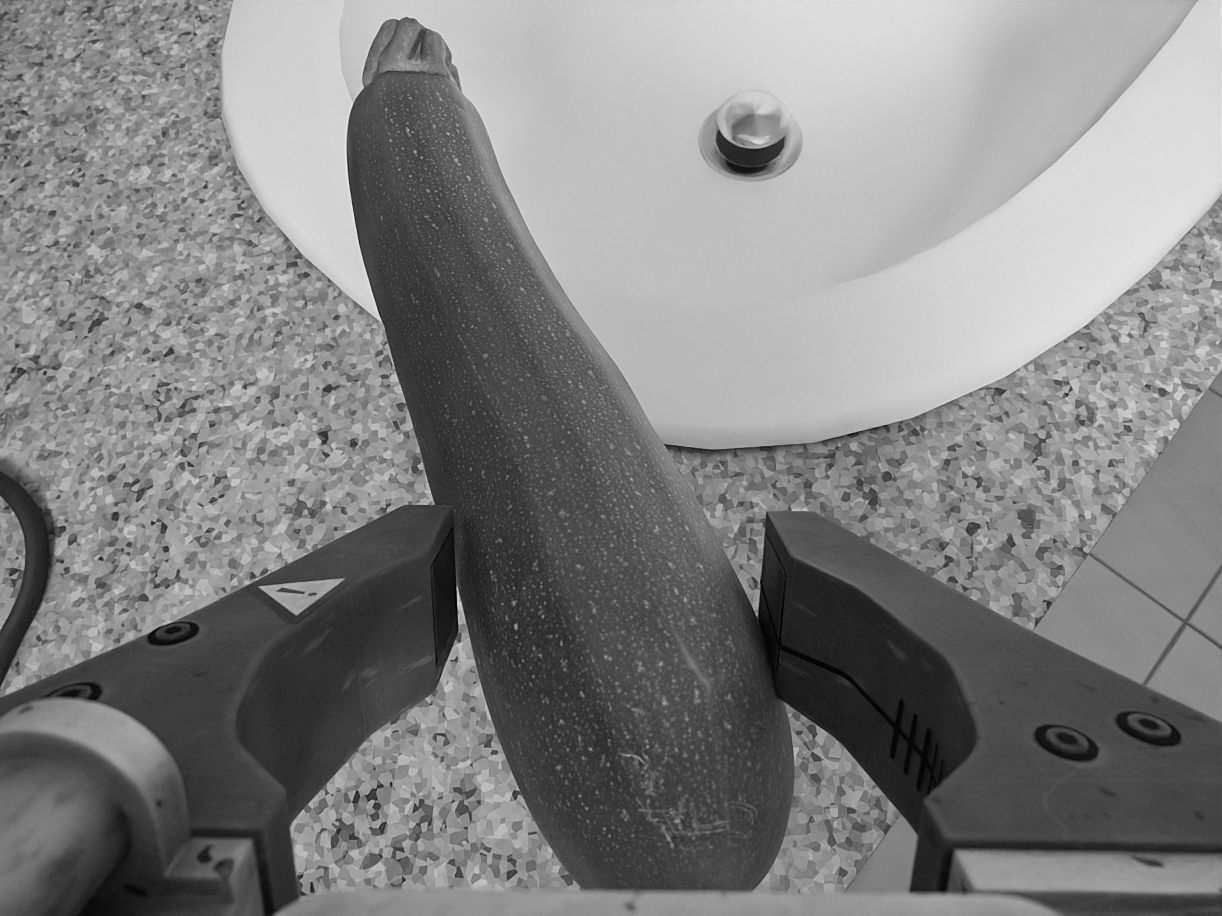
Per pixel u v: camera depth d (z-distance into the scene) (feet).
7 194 0.983
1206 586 3.413
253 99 0.970
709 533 0.453
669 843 0.364
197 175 0.977
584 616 0.391
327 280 0.912
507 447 0.441
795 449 0.809
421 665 0.399
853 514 0.781
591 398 0.461
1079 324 0.822
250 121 0.959
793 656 0.397
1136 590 3.420
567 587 0.399
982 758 0.239
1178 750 0.243
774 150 1.477
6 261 0.947
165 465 0.840
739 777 0.375
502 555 0.424
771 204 1.436
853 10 1.575
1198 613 3.373
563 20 1.499
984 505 0.778
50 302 0.922
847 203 1.422
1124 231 0.838
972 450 0.798
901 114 1.485
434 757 0.722
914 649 0.315
